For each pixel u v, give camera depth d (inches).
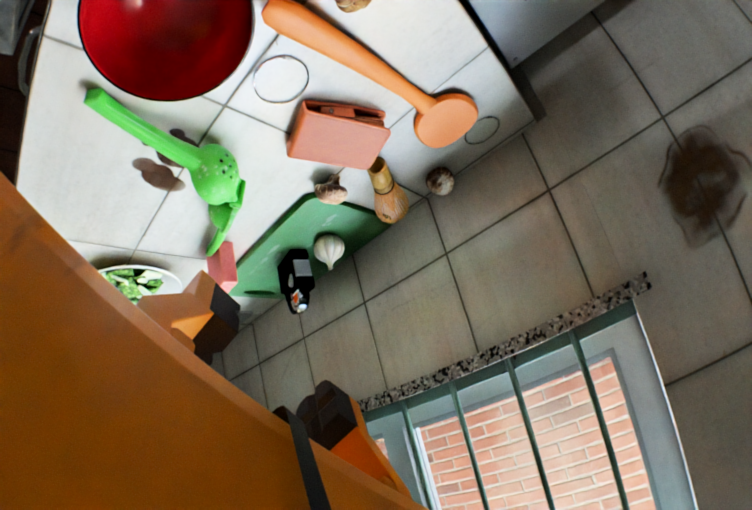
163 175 16.01
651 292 17.04
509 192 22.83
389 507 2.78
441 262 25.49
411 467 29.91
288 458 2.21
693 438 14.67
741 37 14.04
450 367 23.52
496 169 23.52
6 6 7.68
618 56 18.79
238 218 21.32
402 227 27.84
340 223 24.92
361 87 15.68
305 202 21.45
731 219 14.56
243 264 25.53
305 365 33.08
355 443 4.31
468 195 24.66
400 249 27.76
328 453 2.72
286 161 18.42
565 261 20.24
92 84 10.70
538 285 21.14
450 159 22.99
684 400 15.28
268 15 10.55
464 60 15.90
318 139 16.54
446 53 15.26
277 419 2.48
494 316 22.70
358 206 24.37
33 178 12.67
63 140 11.97
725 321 14.40
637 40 18.04
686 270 15.95
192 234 21.05
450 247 25.16
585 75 20.09
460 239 24.74
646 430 19.36
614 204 18.69
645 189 17.62
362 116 16.83
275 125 16.02
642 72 17.87
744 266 13.98
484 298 23.25
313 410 4.65
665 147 16.99
